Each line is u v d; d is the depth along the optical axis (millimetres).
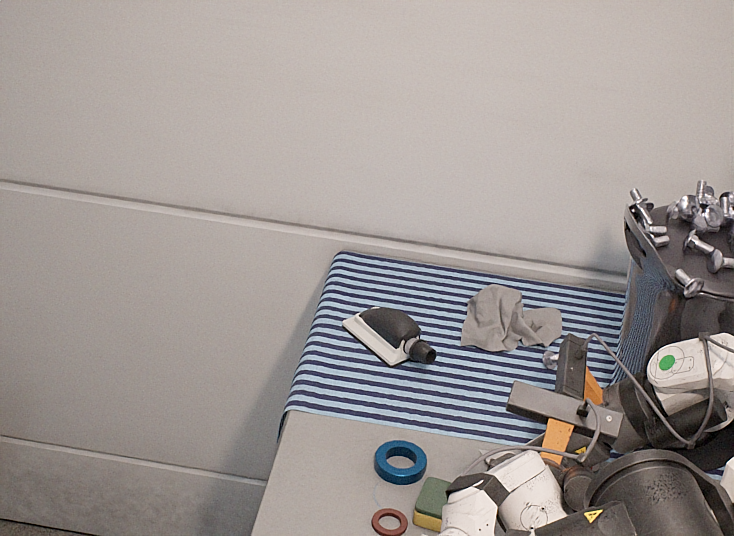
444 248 2000
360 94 1858
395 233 1992
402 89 1842
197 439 2330
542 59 1779
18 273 2165
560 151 1860
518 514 1121
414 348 1722
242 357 2195
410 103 1853
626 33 1737
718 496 948
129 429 2344
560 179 1888
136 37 1862
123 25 1854
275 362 2190
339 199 1971
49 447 2410
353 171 1937
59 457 2418
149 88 1909
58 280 2160
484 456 1180
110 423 2342
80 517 2511
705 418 1381
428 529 1482
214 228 2043
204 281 2110
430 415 1667
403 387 1715
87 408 2329
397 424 1645
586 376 1475
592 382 1485
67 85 1929
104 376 2275
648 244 1453
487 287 1849
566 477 1161
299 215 2001
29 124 1982
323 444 1599
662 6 1706
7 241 2127
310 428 1624
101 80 1914
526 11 1741
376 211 1973
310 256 2045
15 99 1959
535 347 1826
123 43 1871
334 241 2020
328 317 1841
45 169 2028
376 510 1502
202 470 2385
